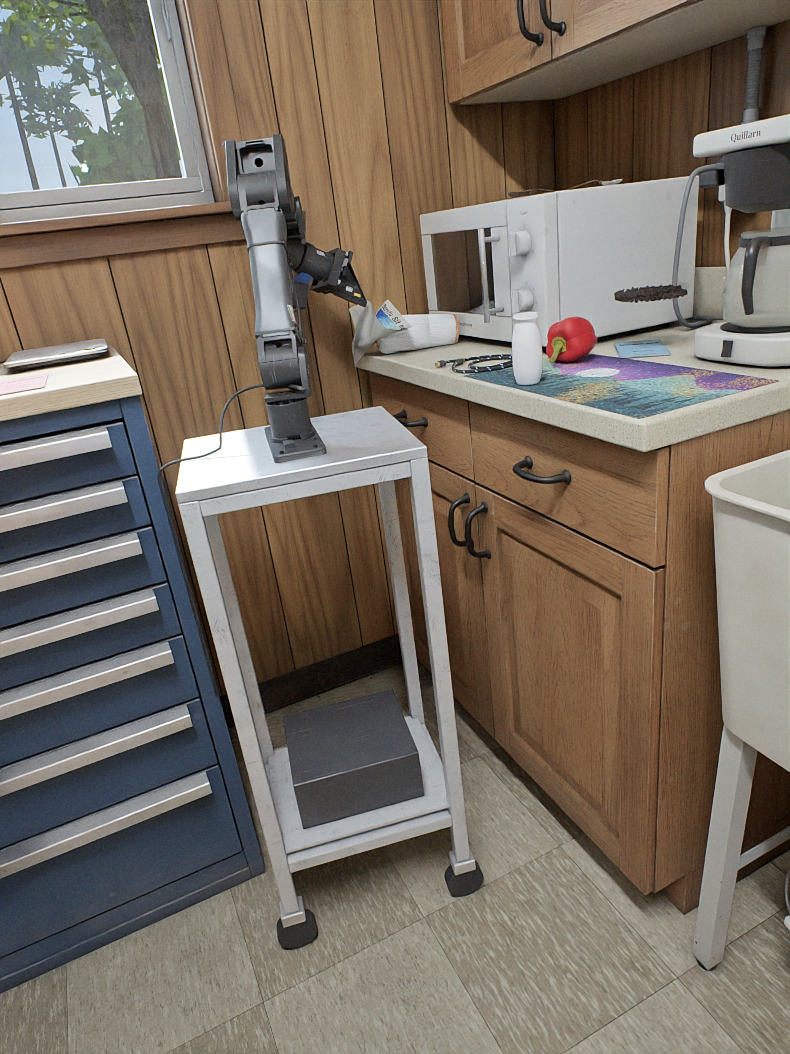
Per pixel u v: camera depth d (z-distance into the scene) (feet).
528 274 4.120
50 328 4.558
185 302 4.861
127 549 3.448
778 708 2.677
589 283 4.127
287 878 3.862
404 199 5.300
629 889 4.178
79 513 3.300
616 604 3.327
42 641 3.409
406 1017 3.648
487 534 4.277
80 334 4.643
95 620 3.489
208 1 4.341
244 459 3.305
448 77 5.067
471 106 5.301
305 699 6.291
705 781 3.651
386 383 5.069
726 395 2.886
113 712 3.798
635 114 4.881
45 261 4.394
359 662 6.435
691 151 4.557
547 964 3.818
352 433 3.513
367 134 5.038
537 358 3.395
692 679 3.328
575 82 4.860
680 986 3.630
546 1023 3.541
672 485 2.862
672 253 4.322
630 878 3.839
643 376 3.361
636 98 4.837
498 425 3.819
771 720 2.732
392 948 4.008
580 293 4.122
